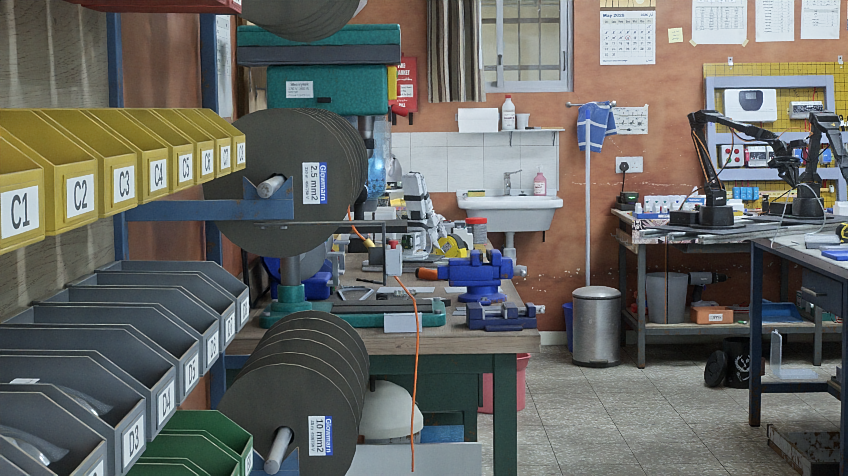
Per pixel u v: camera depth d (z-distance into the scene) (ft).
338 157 6.172
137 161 3.354
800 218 17.057
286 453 6.347
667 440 16.755
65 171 2.613
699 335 23.469
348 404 6.324
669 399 19.080
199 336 4.246
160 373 3.755
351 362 7.302
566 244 23.323
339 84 9.404
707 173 16.153
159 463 4.640
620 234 22.667
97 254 5.188
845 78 22.947
